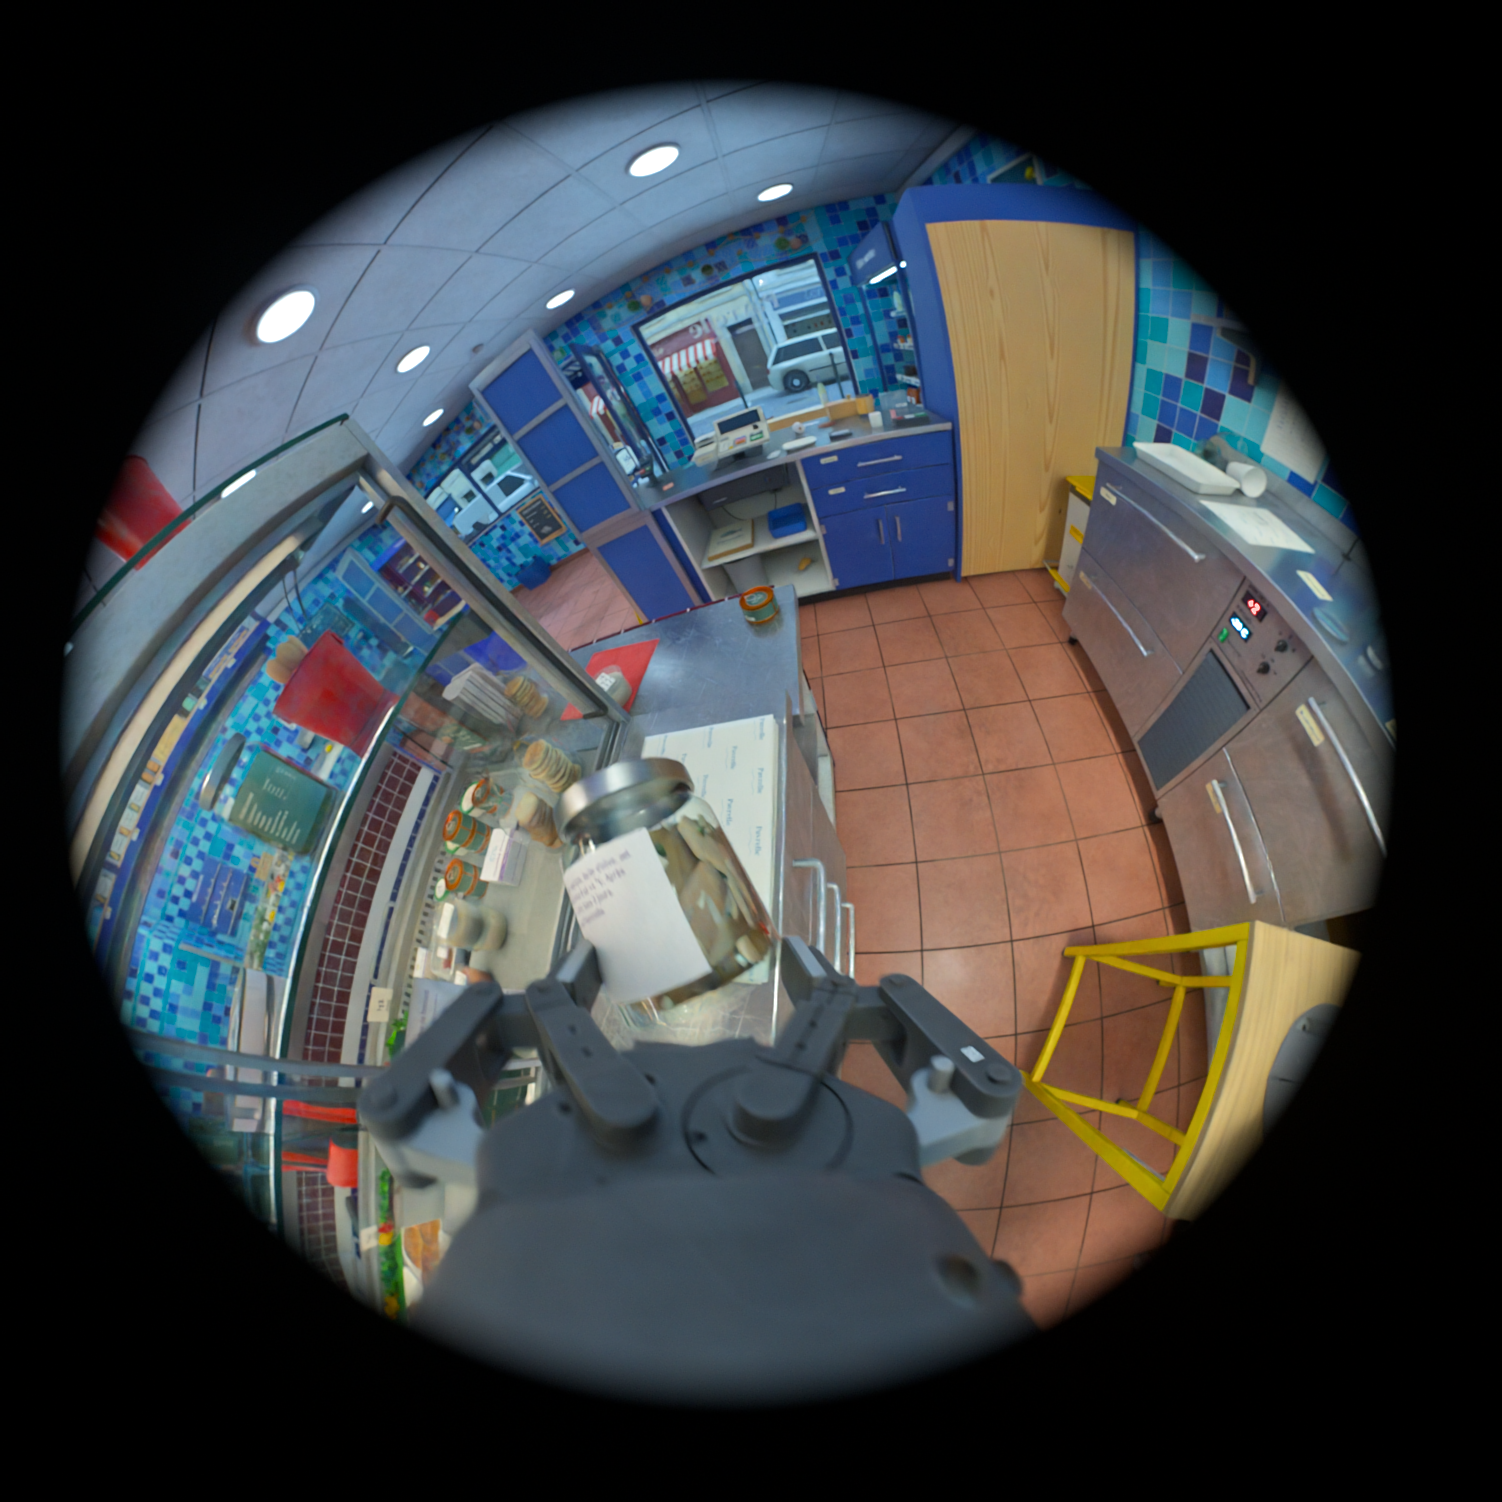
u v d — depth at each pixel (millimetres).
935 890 1035
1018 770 1098
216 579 97
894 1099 730
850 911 785
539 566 4330
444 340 1077
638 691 739
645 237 1022
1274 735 263
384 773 1728
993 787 1114
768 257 1437
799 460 1252
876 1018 88
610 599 3114
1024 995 741
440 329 942
